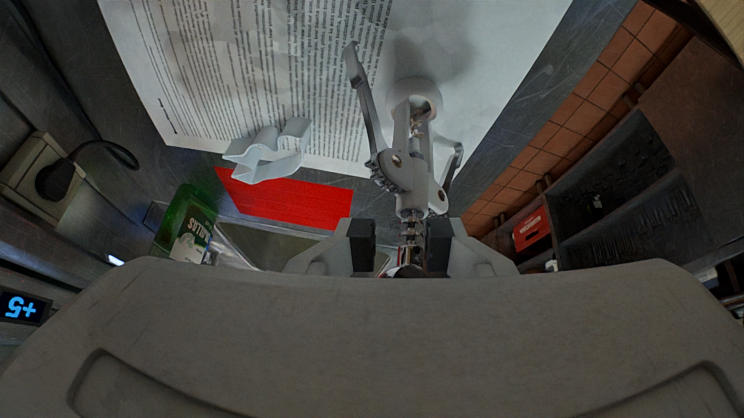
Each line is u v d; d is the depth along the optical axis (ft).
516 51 0.436
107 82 0.499
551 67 0.448
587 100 3.115
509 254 5.823
